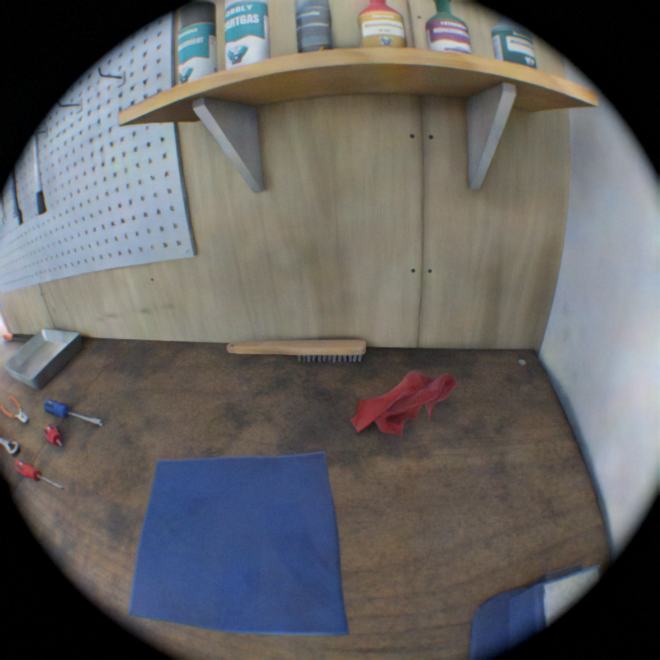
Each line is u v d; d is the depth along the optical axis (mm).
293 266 625
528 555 277
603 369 381
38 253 667
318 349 642
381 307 646
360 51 237
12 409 526
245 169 466
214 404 570
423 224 546
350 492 407
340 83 340
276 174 530
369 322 668
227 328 728
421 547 324
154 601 245
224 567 308
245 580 294
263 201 561
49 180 551
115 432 501
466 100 400
